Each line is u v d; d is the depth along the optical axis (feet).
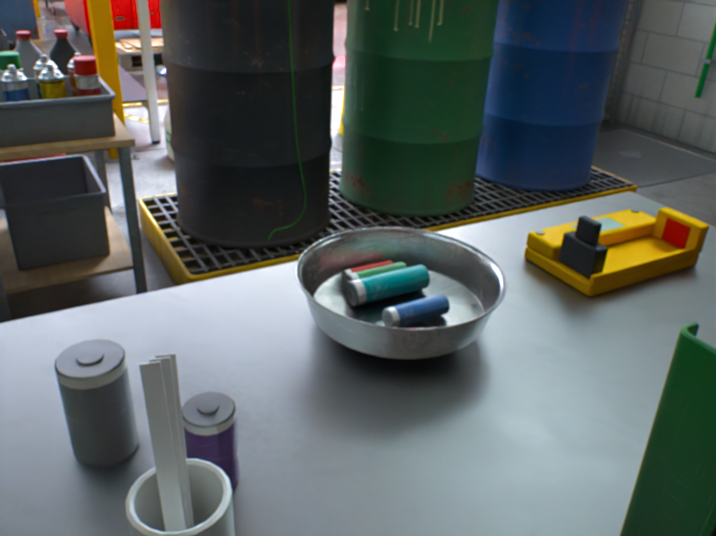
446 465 1.162
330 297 1.587
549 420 1.280
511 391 1.356
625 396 1.357
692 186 10.895
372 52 7.413
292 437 1.208
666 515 0.914
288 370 1.387
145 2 10.539
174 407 0.841
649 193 10.502
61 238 6.539
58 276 6.424
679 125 13.160
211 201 6.976
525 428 1.257
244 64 6.233
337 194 8.733
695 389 0.827
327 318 1.393
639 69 13.712
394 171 7.919
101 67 10.106
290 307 1.613
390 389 1.345
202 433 1.002
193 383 1.334
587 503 1.097
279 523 1.034
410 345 1.345
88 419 1.065
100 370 1.044
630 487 1.133
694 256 1.892
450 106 7.577
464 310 1.560
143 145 11.549
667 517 0.914
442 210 8.207
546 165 8.979
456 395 1.337
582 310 1.660
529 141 8.866
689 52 12.665
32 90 6.374
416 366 1.419
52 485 1.081
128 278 7.333
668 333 1.581
